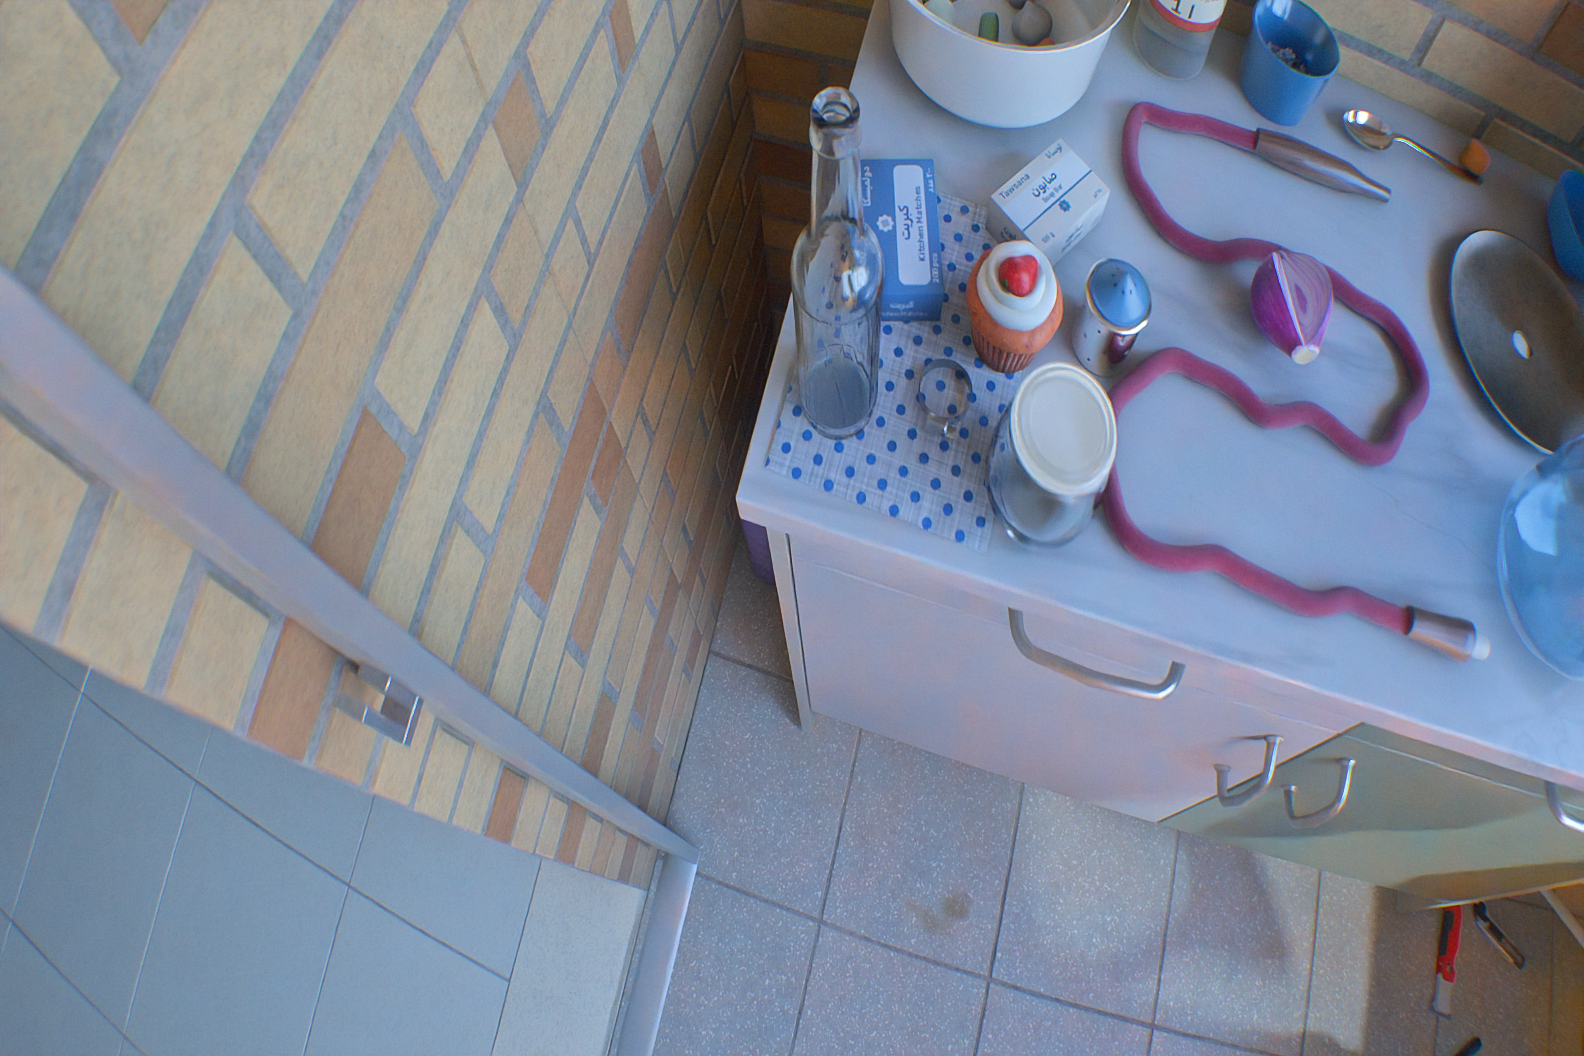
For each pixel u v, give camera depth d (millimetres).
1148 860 1289
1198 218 666
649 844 1275
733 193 1084
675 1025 1239
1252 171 683
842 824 1337
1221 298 638
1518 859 816
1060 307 580
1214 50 736
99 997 1235
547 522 721
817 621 896
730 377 1244
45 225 227
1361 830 902
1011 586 566
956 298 642
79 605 266
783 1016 1239
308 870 1325
